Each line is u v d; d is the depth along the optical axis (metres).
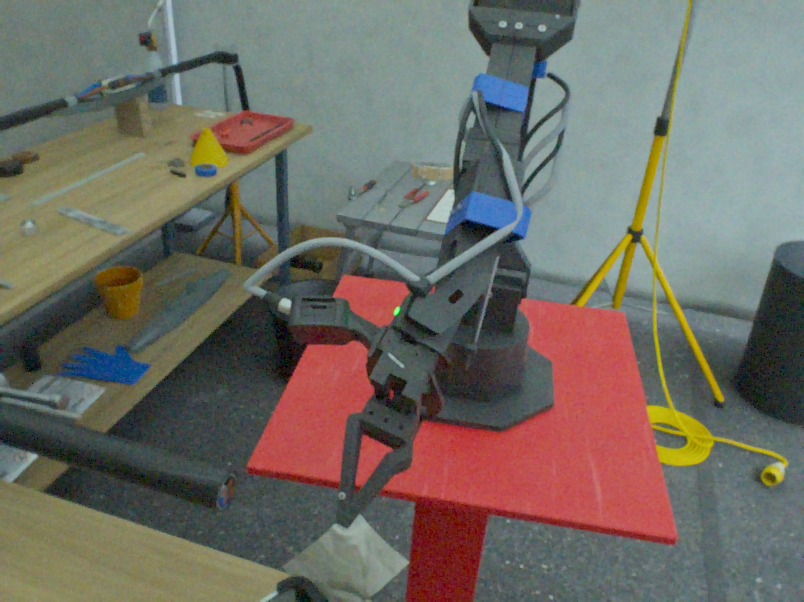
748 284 2.566
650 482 0.710
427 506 0.913
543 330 0.956
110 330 2.072
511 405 0.792
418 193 2.400
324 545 0.504
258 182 3.048
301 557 0.527
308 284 2.295
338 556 0.501
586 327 0.970
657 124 1.967
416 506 0.916
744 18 2.170
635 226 2.127
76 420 1.693
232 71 2.818
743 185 2.405
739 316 2.632
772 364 2.169
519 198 0.537
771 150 2.324
